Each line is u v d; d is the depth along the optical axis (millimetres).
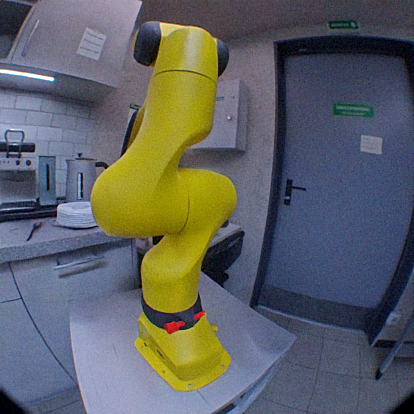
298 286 1074
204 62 218
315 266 1012
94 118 894
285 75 1085
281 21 838
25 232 323
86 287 445
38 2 250
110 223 190
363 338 651
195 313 271
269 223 1099
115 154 1055
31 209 412
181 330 246
